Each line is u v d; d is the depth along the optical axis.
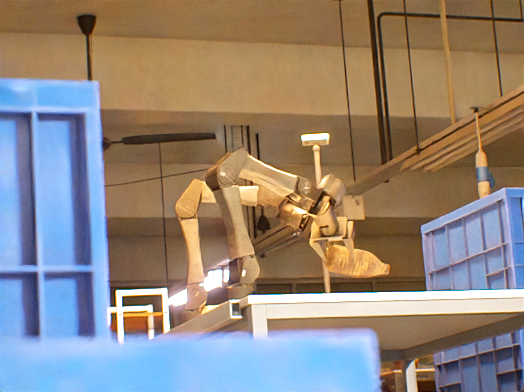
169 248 15.397
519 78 9.809
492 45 9.615
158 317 5.964
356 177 12.767
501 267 4.627
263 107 9.122
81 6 8.317
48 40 8.738
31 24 8.554
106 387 0.636
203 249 15.523
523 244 4.578
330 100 9.291
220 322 3.685
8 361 0.623
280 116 9.219
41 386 0.625
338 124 9.520
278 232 9.021
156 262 15.315
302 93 9.235
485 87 9.703
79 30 8.721
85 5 8.305
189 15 8.601
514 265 4.535
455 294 3.771
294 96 9.211
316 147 4.996
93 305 1.305
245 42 9.176
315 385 0.671
